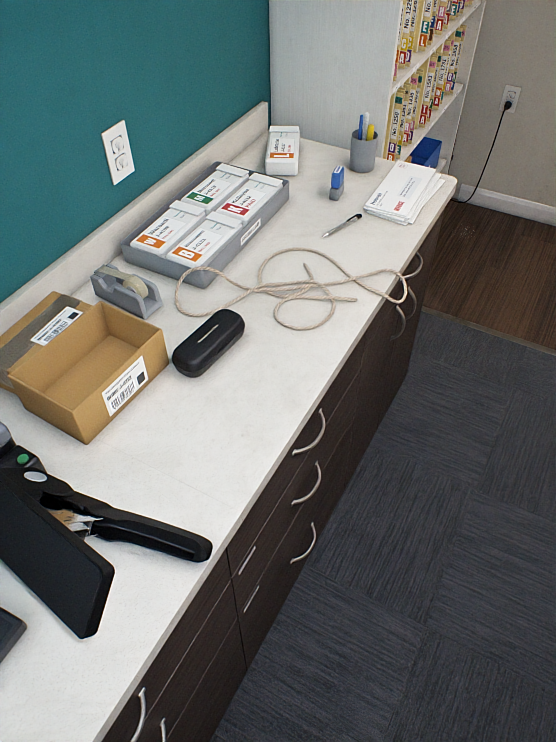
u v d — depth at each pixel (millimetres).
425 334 2434
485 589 1722
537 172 2826
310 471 1310
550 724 1490
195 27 1321
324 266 1302
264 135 1712
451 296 2592
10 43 940
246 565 1113
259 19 1532
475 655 1601
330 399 1236
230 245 1284
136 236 1324
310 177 1554
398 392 2226
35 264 1152
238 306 1215
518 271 2707
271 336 1155
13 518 742
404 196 1455
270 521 1155
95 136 1172
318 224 1410
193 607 921
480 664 1586
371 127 1491
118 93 1185
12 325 1126
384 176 1555
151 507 906
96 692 734
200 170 1500
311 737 1474
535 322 2478
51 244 1170
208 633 1048
